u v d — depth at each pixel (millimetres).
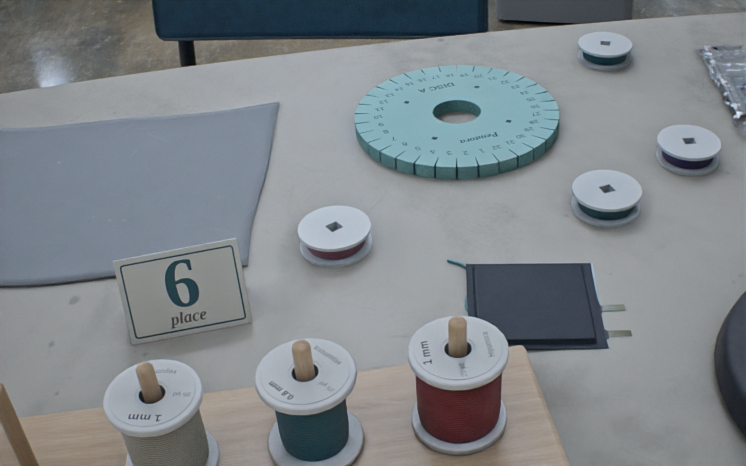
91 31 2763
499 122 693
